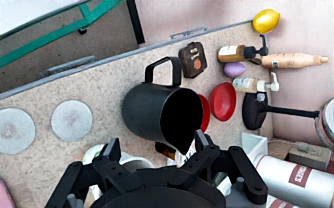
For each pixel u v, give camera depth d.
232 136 0.547
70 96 0.266
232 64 0.458
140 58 0.331
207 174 0.143
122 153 0.244
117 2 0.587
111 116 0.309
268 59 0.596
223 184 0.407
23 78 0.847
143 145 0.355
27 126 0.230
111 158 0.169
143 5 1.034
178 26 0.902
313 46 0.525
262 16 0.507
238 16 0.667
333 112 0.423
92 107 0.288
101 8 0.676
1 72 0.783
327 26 0.478
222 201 0.110
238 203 0.113
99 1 1.033
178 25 0.899
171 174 0.120
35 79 0.881
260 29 0.527
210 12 0.745
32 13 0.285
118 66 0.307
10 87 0.815
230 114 0.478
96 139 0.297
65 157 0.269
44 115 0.246
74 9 0.956
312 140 0.626
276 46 0.608
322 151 0.570
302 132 0.645
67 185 0.126
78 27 0.801
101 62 0.288
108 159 0.157
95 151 0.269
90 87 0.282
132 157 0.217
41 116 0.244
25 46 0.681
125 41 1.163
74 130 0.270
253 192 0.110
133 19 1.148
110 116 0.308
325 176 0.369
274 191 0.424
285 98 0.650
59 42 0.932
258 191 0.110
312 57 0.507
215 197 0.111
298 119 0.640
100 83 0.291
